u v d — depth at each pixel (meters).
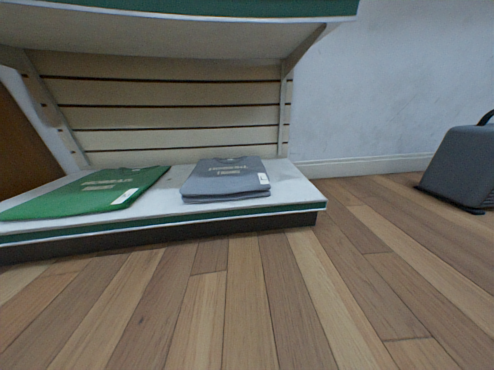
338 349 0.251
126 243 0.422
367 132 0.705
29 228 0.342
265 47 0.418
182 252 0.406
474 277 0.349
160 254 0.405
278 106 0.601
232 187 0.402
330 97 0.623
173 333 0.272
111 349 0.262
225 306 0.300
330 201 0.590
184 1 0.247
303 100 0.615
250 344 0.256
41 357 0.263
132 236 0.414
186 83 0.538
